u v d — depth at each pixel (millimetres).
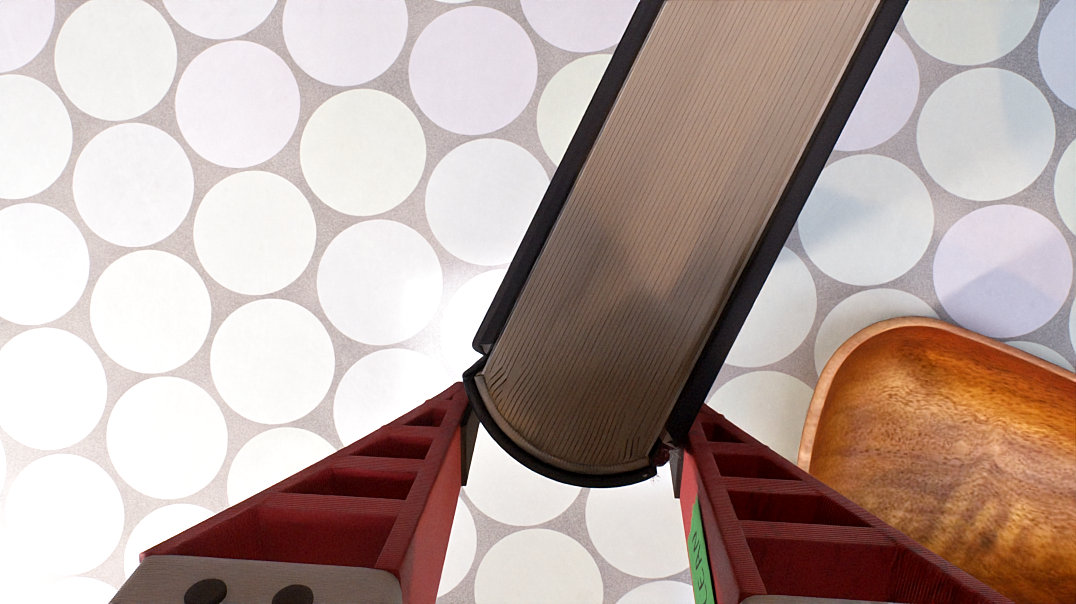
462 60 352
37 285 367
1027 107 338
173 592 82
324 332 359
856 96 114
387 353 358
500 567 357
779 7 118
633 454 121
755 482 109
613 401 121
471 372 128
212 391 363
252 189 360
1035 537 327
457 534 358
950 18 339
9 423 370
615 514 353
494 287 354
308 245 359
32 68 365
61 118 364
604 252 121
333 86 356
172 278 363
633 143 119
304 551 101
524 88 351
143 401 366
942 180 341
